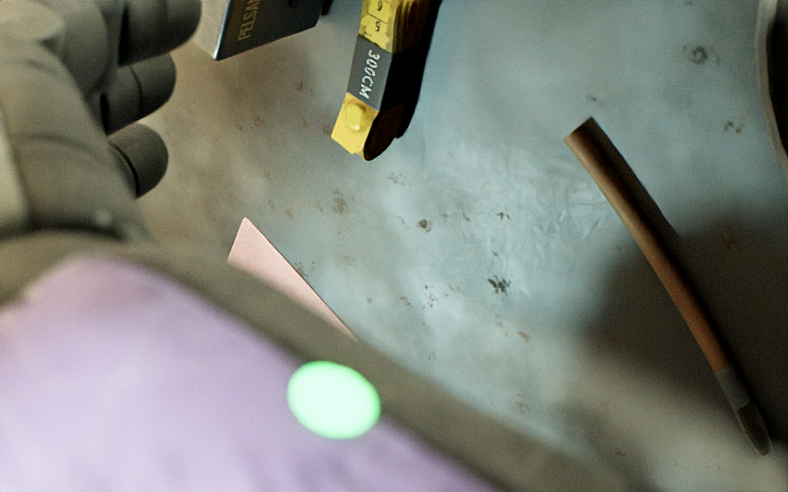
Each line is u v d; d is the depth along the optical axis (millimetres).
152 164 216
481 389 342
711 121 177
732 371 199
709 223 193
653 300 228
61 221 60
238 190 460
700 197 193
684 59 176
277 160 408
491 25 240
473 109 269
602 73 208
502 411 334
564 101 228
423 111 294
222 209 489
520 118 250
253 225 463
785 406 185
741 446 209
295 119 376
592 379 273
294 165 397
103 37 119
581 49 210
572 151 228
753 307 187
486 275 306
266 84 382
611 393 265
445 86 276
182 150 496
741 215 180
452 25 257
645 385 246
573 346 276
